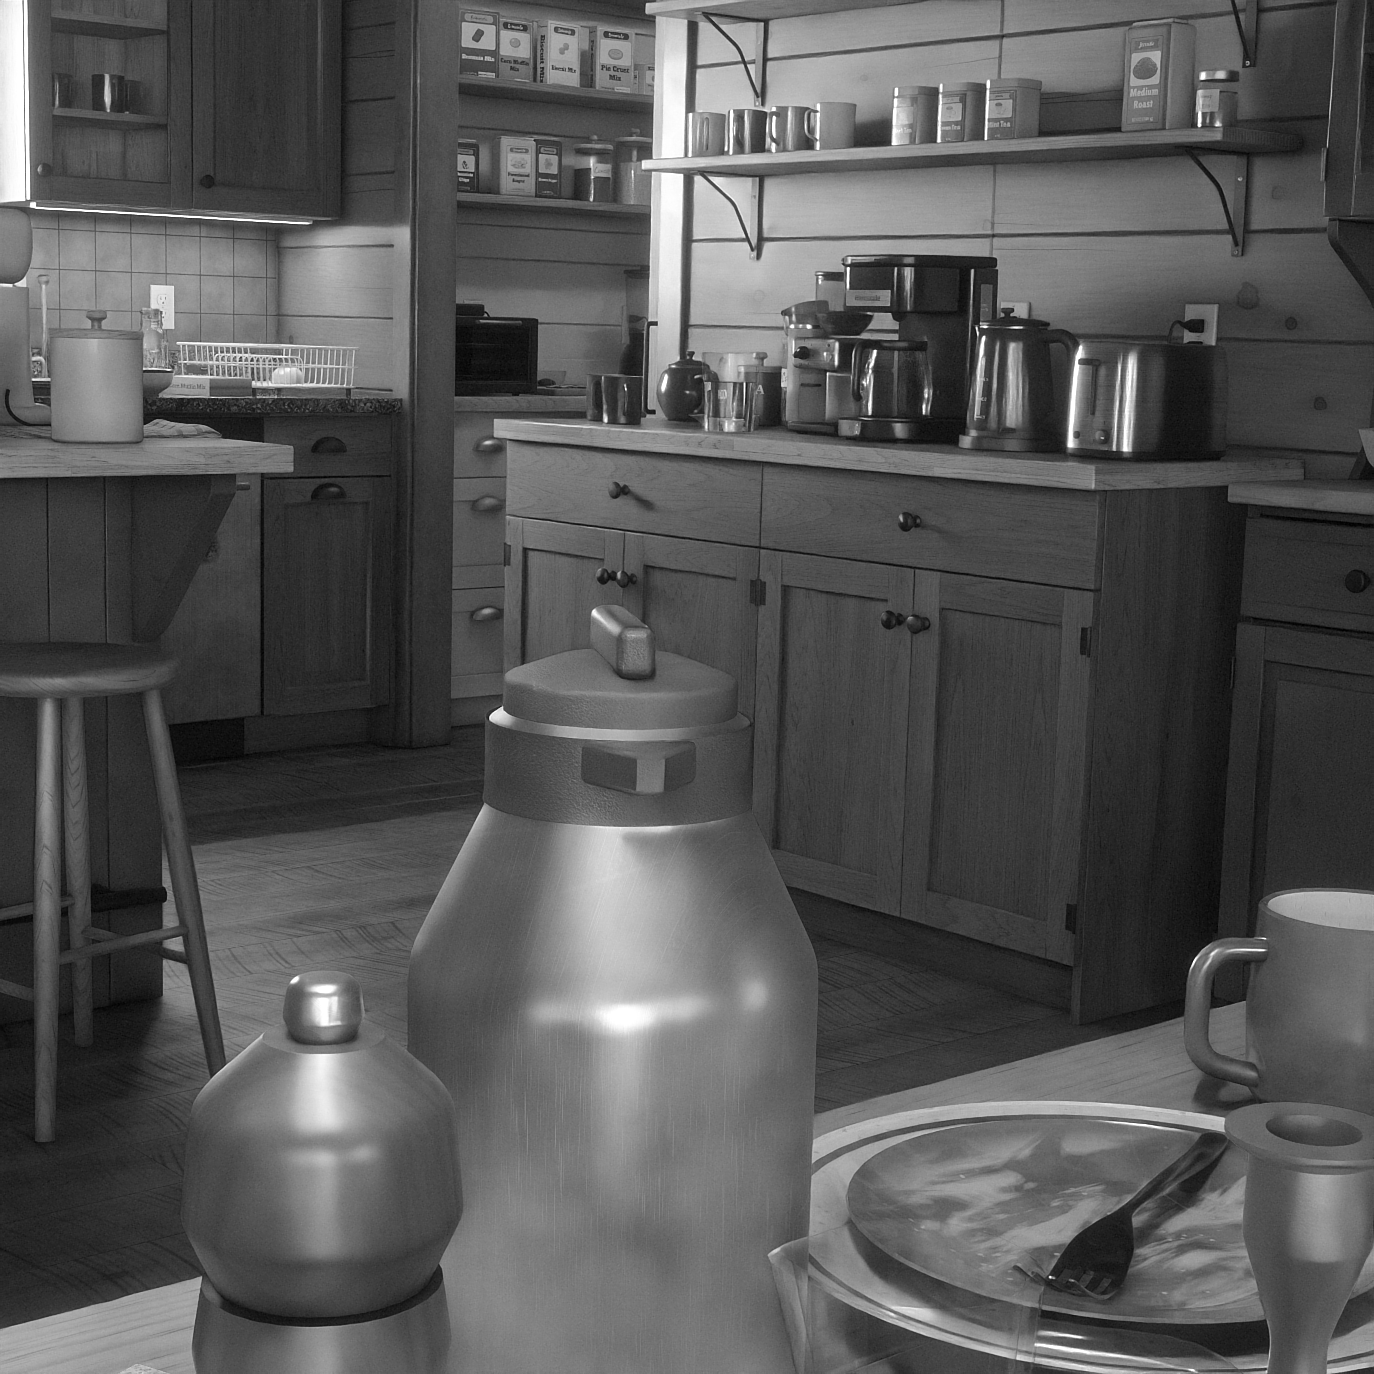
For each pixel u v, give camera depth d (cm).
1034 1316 82.3
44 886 318.2
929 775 406.0
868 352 451.3
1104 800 384.0
